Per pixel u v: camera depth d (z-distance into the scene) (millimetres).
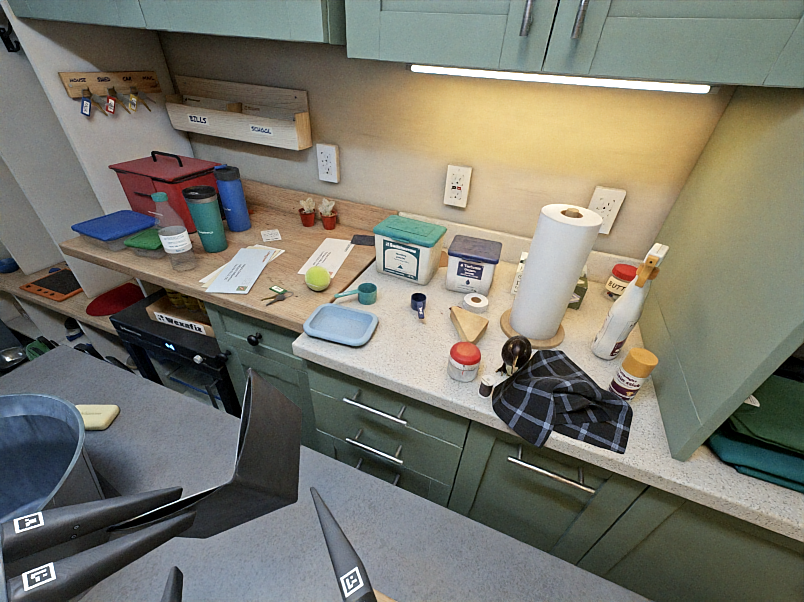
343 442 958
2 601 203
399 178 1117
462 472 816
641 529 685
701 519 623
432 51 619
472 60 604
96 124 1079
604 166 892
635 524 684
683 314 677
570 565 628
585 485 626
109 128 1112
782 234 482
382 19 623
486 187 1029
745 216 574
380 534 649
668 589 766
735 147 668
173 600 251
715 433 607
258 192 1344
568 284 706
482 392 659
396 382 692
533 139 919
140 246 976
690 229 750
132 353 1306
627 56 530
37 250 1696
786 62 477
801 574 604
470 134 970
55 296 1544
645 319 847
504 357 667
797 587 623
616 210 911
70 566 223
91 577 229
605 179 906
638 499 645
